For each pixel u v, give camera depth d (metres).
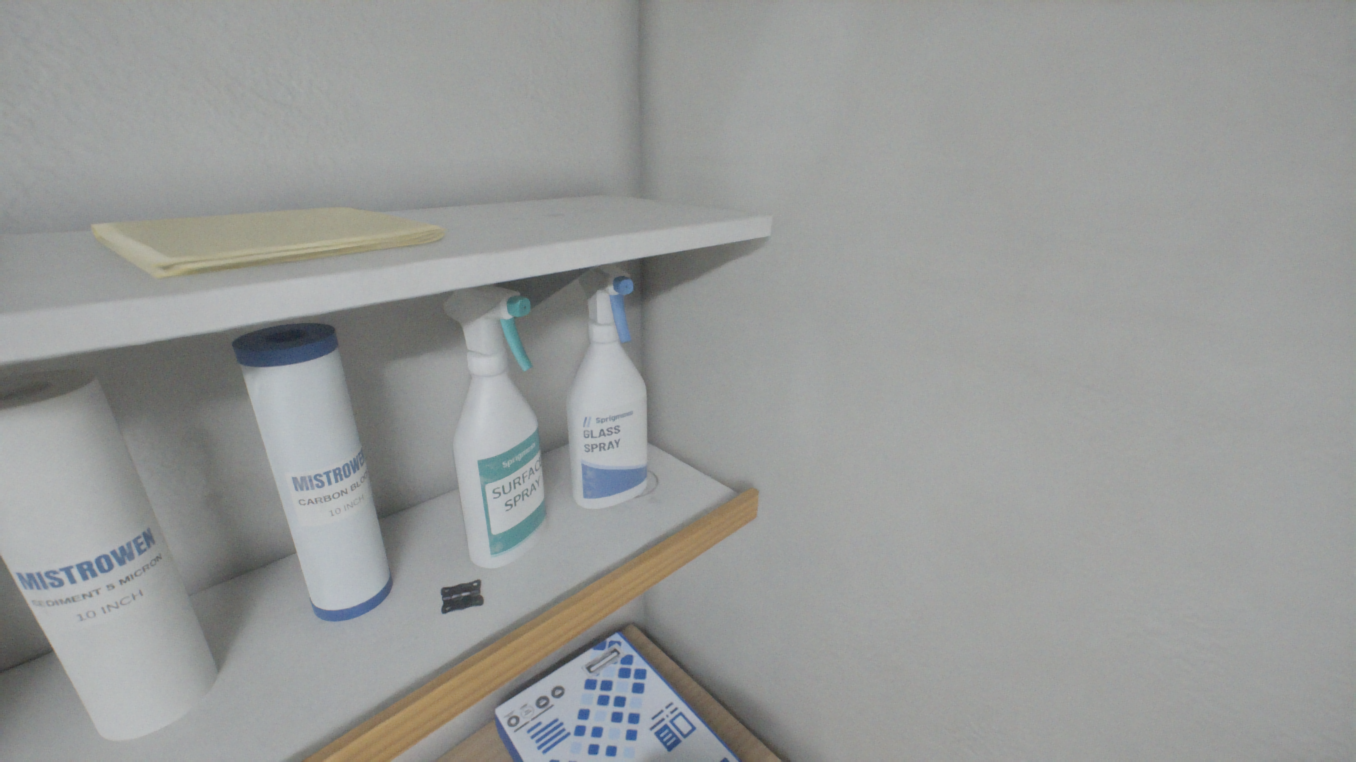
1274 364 0.352
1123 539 0.433
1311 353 0.341
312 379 0.412
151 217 0.426
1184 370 0.382
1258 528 0.377
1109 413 0.418
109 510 0.350
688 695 0.858
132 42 0.397
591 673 0.832
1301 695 0.386
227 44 0.427
